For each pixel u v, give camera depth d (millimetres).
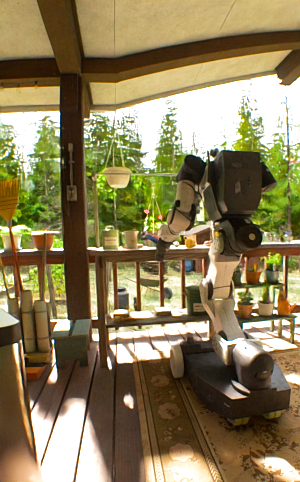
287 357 1808
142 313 2070
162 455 988
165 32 1929
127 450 1026
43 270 1954
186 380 1572
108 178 2150
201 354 1547
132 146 19641
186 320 1881
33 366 1759
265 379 1104
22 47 1817
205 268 2459
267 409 1126
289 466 883
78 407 1324
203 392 1267
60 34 1525
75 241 2133
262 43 2239
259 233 1187
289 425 1116
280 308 2060
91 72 2050
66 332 1786
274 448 986
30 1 1350
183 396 1405
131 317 1873
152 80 2627
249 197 1256
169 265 15182
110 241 1870
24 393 708
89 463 952
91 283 10913
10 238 1912
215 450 1004
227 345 1276
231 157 1305
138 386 1518
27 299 1935
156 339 2259
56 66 2004
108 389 1499
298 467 871
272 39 2250
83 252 2150
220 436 1084
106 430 1150
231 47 2201
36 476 721
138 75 2217
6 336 668
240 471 887
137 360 1855
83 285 2171
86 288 2176
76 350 1769
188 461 953
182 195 1267
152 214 21061
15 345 687
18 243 2155
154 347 2092
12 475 666
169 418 1223
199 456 977
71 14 1481
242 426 1140
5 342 666
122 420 1222
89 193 18857
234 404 1095
